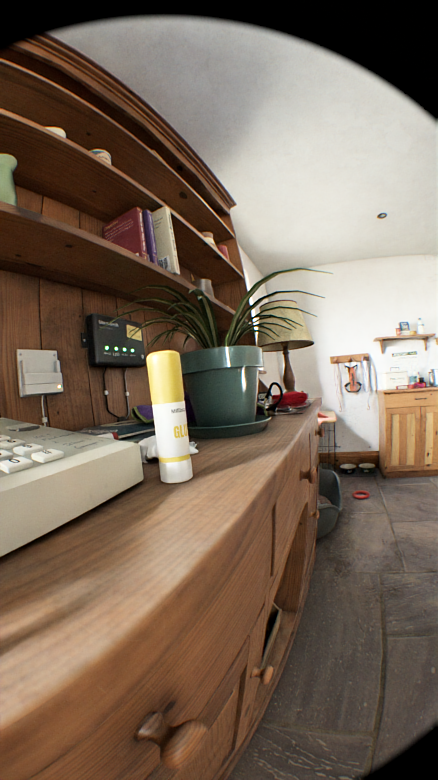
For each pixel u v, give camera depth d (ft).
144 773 0.276
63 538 0.412
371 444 7.722
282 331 3.361
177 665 0.408
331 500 5.893
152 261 2.064
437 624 1.605
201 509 0.485
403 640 1.705
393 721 0.814
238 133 2.672
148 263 1.886
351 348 7.731
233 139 2.825
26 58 0.684
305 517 2.467
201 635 0.490
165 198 2.871
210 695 0.581
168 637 0.249
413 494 5.072
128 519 0.476
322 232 5.619
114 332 2.231
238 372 1.204
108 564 0.330
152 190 2.679
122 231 2.077
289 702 1.582
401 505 4.801
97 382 2.217
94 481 0.524
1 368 1.530
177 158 2.500
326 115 1.865
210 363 1.186
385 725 0.823
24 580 0.289
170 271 2.176
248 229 5.846
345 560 3.704
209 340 1.260
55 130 1.216
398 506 4.810
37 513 0.396
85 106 1.239
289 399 2.937
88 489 0.507
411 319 6.271
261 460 0.765
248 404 1.263
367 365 7.494
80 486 0.489
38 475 0.421
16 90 0.836
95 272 1.847
